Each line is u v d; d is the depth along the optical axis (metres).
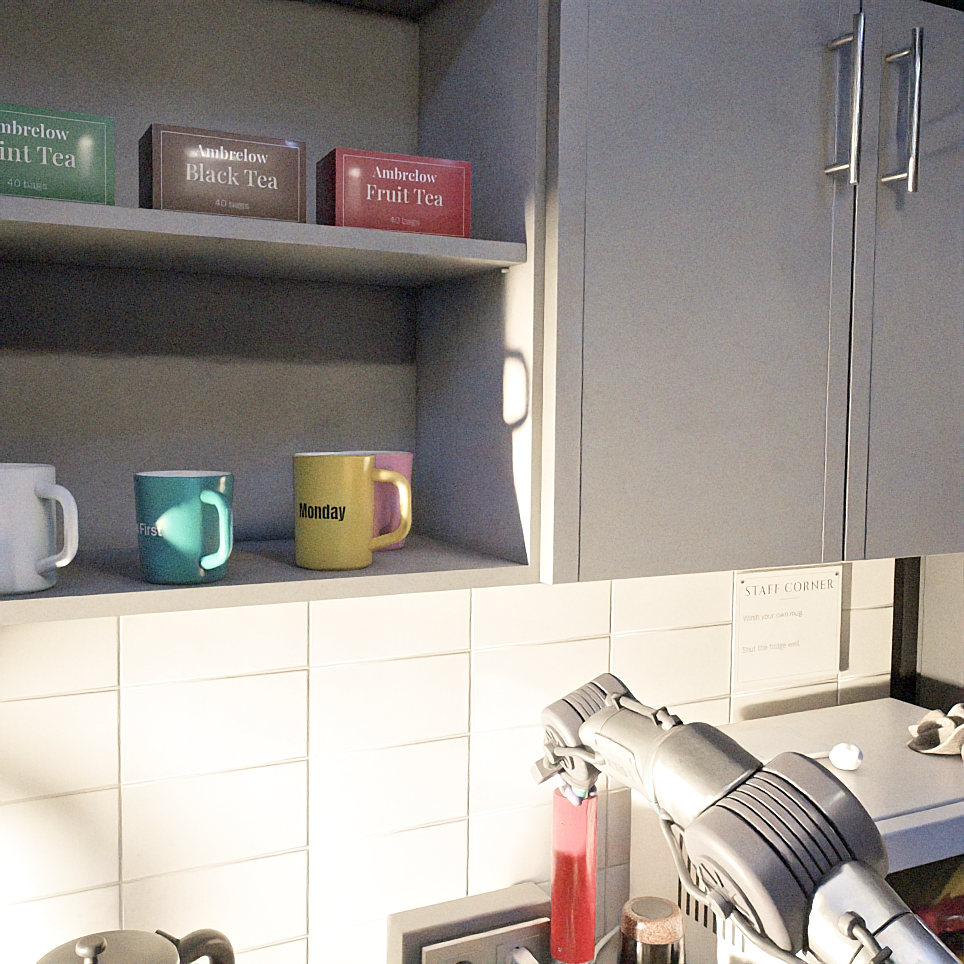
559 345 0.985
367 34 1.186
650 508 1.044
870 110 1.148
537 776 0.863
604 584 1.381
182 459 1.120
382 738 1.249
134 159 1.081
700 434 1.067
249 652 1.169
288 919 1.208
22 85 1.029
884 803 1.144
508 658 1.321
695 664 1.458
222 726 1.160
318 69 1.163
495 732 1.319
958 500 1.249
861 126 1.084
